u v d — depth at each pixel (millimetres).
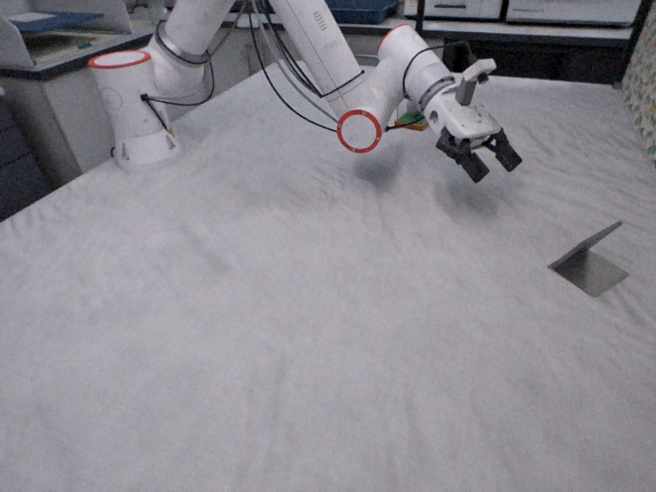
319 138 998
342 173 859
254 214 751
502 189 791
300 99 1215
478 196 774
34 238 715
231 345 522
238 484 393
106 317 566
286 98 1225
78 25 1929
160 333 541
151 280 622
